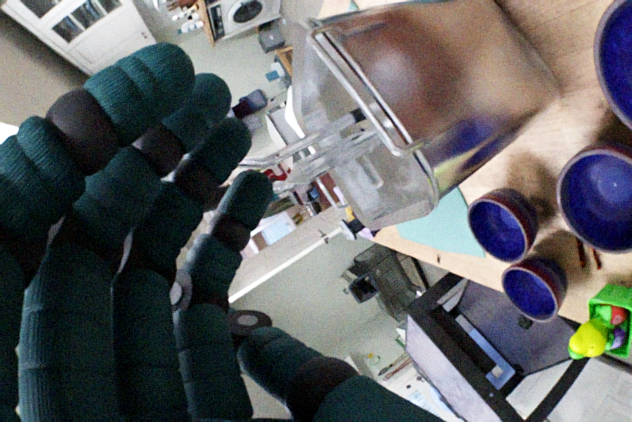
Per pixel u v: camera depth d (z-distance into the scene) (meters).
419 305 0.785
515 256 0.353
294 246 2.664
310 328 3.585
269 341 0.070
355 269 3.412
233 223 0.072
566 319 0.609
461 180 0.170
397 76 0.156
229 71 2.871
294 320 3.501
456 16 0.180
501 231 0.402
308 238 2.668
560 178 0.212
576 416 0.854
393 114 0.148
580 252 0.285
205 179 0.060
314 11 1.927
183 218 0.056
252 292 3.288
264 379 0.062
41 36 0.790
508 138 0.179
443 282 0.814
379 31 0.159
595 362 1.028
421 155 0.149
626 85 0.120
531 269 0.323
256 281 2.275
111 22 1.280
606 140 0.163
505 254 0.378
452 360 0.655
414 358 1.187
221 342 0.060
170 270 0.058
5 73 0.577
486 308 1.064
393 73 0.156
